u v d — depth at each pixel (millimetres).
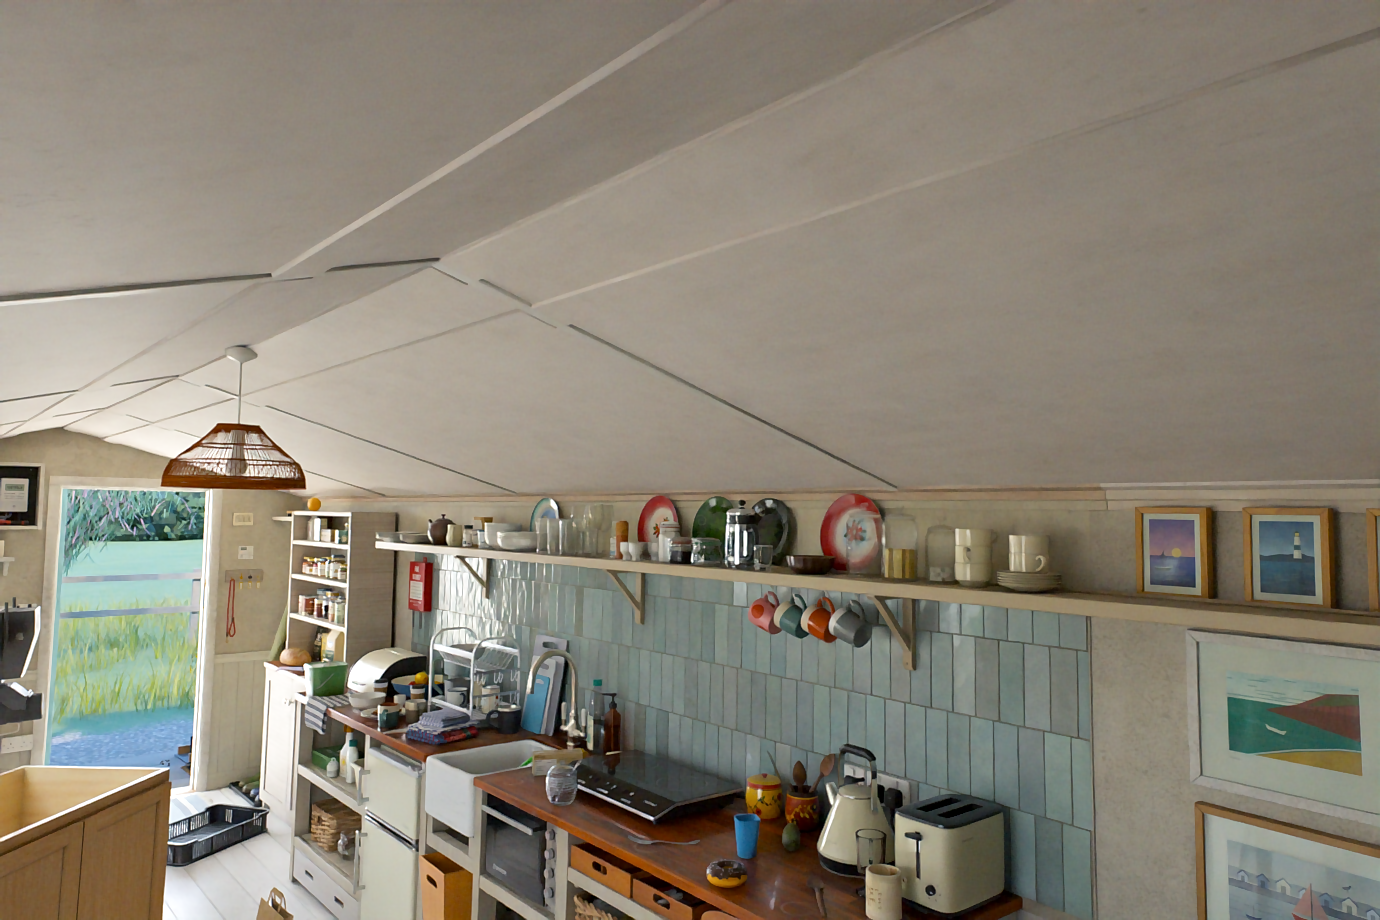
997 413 1883
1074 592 2185
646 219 1427
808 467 2629
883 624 2669
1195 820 1997
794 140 1127
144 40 604
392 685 4638
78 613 11716
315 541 5683
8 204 906
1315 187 1022
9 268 1179
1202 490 2024
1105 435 1867
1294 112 910
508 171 1117
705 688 3240
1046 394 1732
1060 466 2116
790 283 1526
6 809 3398
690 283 1591
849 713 2747
